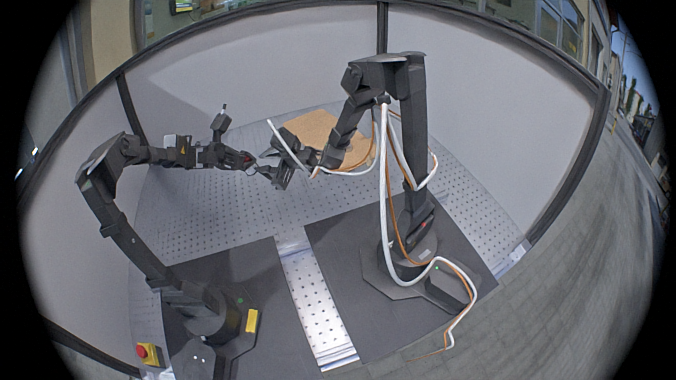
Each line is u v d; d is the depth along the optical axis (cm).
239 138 99.9
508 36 42.8
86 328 15.9
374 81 28.6
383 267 51.3
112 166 16.7
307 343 42.7
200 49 73.1
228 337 39.7
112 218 18.0
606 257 112.6
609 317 61.0
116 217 18.9
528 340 95.9
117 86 56.7
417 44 82.0
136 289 49.4
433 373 97.4
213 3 283.7
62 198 21.9
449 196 73.9
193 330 35.3
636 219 119.3
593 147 27.5
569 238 143.7
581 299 98.5
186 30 61.7
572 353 66.4
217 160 53.1
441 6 56.7
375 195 75.1
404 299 49.0
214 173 84.7
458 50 64.1
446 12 55.7
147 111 77.6
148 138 86.1
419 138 33.9
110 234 18.6
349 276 53.6
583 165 32.1
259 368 37.9
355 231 62.0
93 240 36.7
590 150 28.7
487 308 120.4
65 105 40.1
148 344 34.1
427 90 88.8
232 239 64.7
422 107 31.7
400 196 69.7
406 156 35.7
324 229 62.7
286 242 64.3
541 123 45.4
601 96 19.5
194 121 94.1
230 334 39.5
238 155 54.2
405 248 44.6
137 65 60.0
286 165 60.1
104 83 42.3
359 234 61.4
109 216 17.7
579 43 159.8
